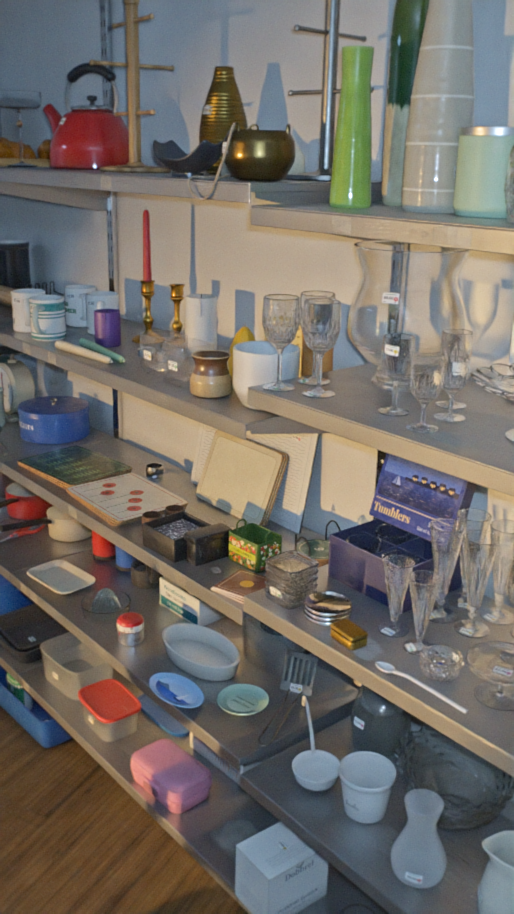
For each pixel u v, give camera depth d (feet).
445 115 3.953
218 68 5.577
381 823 5.172
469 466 3.694
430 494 5.205
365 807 5.100
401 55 4.359
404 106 4.417
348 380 4.917
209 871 6.112
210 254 6.692
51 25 7.810
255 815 6.538
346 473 6.006
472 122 4.034
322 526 6.304
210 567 5.725
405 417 4.247
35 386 9.475
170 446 7.644
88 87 7.544
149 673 6.417
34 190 7.127
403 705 4.285
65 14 7.600
